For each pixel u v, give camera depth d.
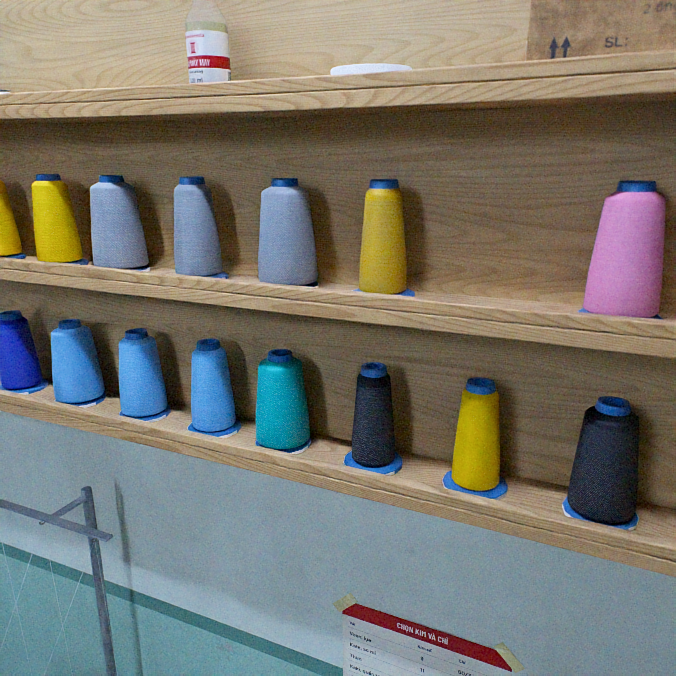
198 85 0.556
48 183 0.718
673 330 0.444
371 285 0.564
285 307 0.581
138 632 0.980
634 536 0.501
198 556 0.872
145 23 0.660
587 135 0.509
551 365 0.573
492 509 0.546
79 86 0.722
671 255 0.507
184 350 0.765
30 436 0.963
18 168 0.801
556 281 0.551
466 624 0.706
